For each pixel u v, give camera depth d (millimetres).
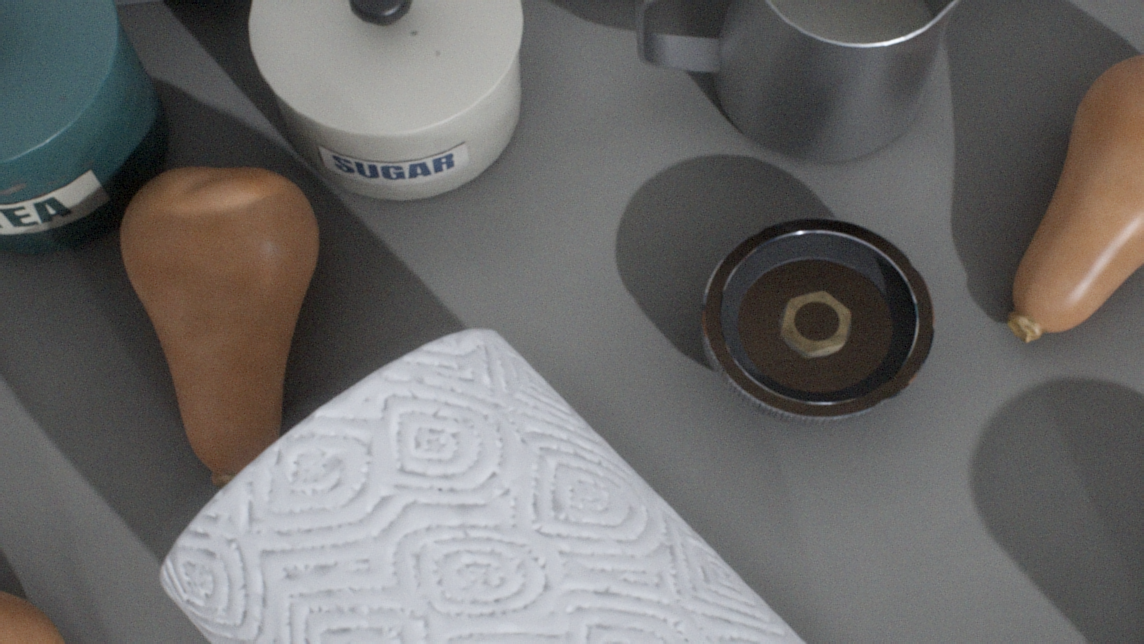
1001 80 749
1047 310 696
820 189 735
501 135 719
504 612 551
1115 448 706
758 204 733
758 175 737
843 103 683
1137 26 756
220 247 660
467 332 607
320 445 565
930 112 745
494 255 727
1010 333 719
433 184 718
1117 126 683
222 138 740
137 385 711
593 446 603
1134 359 716
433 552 556
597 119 743
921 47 656
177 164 737
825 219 696
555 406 609
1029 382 713
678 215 732
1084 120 697
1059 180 708
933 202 734
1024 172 738
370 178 705
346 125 656
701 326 690
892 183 736
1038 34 755
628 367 714
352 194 734
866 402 676
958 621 687
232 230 660
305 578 561
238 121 742
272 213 668
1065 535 696
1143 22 757
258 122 742
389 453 565
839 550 694
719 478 702
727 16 705
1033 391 712
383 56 660
